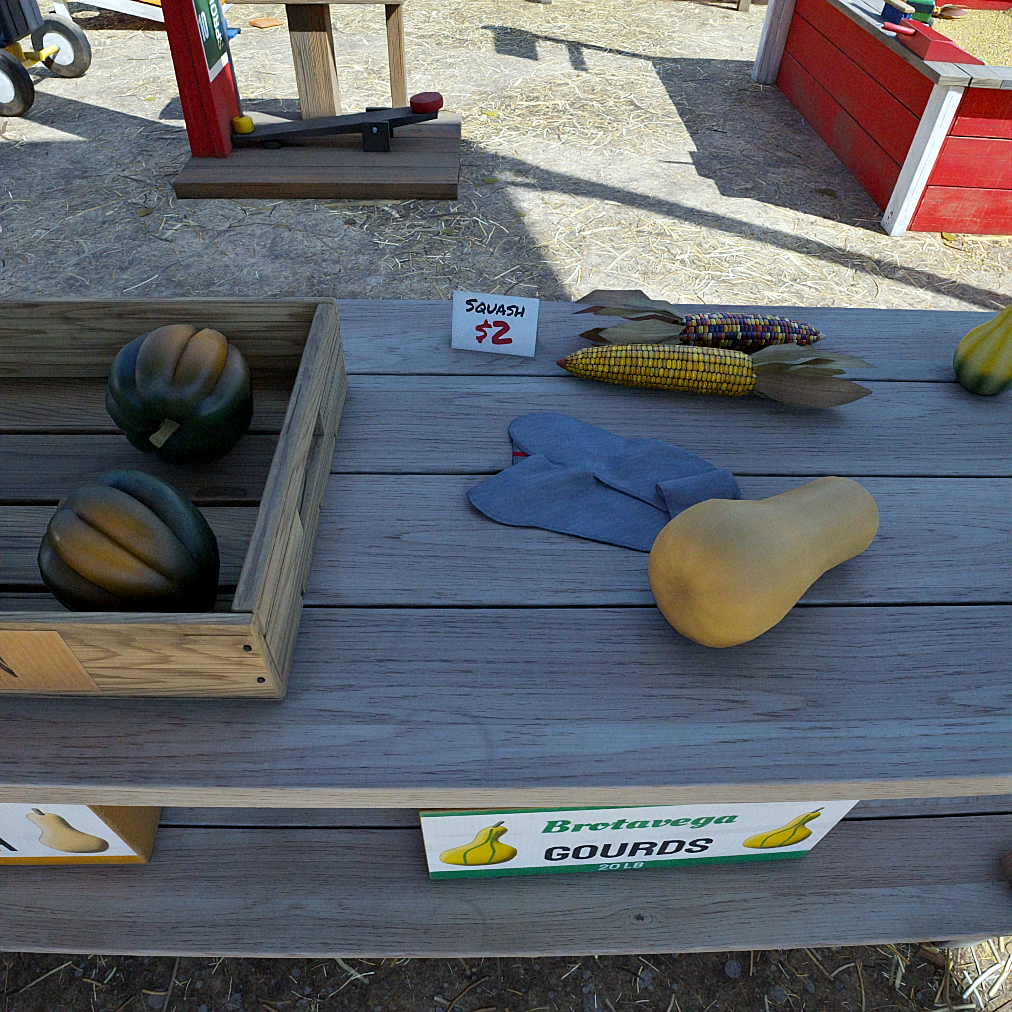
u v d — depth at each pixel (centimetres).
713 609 48.8
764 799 49.5
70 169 274.0
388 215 251.0
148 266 224.9
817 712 51.2
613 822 76.0
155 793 47.1
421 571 58.9
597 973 99.4
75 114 313.9
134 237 237.5
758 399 75.1
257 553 47.0
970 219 251.5
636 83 354.7
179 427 59.8
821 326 84.7
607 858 84.7
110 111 316.5
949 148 233.5
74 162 278.5
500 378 76.3
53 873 86.0
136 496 49.0
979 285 230.6
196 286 217.4
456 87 343.5
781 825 80.1
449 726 49.9
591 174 278.4
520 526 62.4
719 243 243.4
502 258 232.4
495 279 223.5
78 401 70.4
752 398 75.1
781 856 88.5
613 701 51.5
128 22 417.4
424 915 84.4
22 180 267.1
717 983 98.8
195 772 47.1
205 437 60.0
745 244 243.5
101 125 305.0
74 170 273.4
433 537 61.4
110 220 245.6
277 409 70.2
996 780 48.5
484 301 76.7
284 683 50.7
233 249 232.9
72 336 69.3
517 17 434.6
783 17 339.4
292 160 267.0
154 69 357.0
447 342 80.5
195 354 58.0
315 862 88.1
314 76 279.7
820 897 86.5
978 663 54.1
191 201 256.0
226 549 58.4
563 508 63.6
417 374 76.9
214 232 240.5
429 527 62.1
